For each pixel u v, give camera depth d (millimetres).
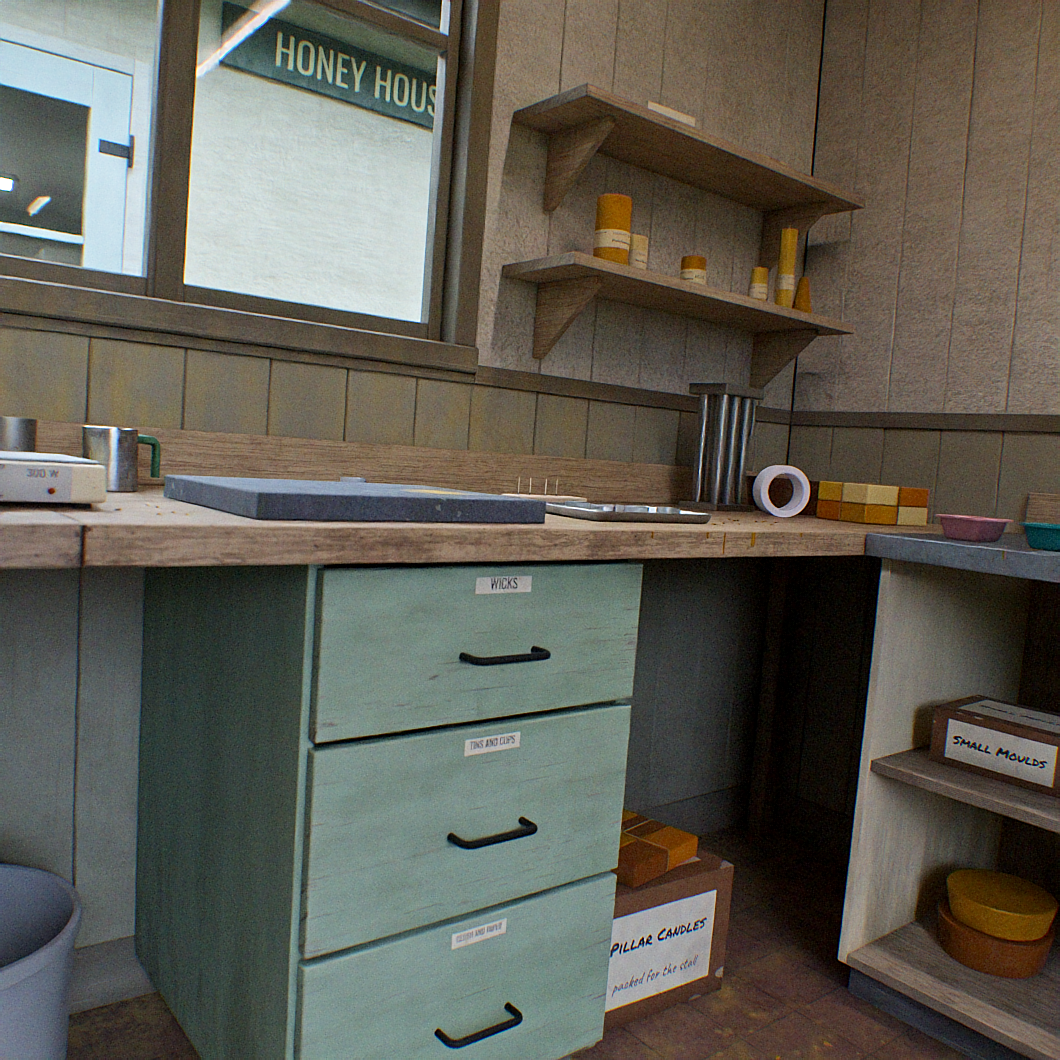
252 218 3160
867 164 2293
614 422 2075
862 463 2301
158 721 1416
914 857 1769
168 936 1378
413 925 1114
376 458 1690
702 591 2319
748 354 2335
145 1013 1488
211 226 3078
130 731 1488
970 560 1443
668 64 2064
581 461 1996
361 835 1056
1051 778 1485
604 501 2052
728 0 2163
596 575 1241
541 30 1841
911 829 1749
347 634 1019
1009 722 1553
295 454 1592
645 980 1576
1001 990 1554
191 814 1297
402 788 1084
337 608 1008
